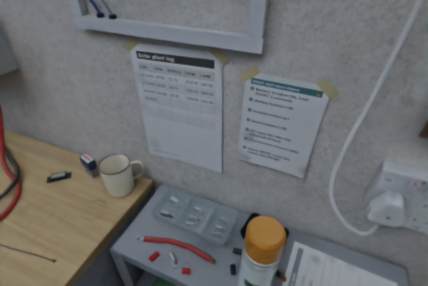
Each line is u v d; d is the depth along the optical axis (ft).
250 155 1.889
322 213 1.944
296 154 1.728
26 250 1.928
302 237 2.030
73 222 2.125
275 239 1.299
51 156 2.779
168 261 1.871
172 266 1.842
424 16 1.100
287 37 1.363
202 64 1.647
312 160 1.718
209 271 1.815
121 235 2.236
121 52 1.863
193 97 1.817
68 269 1.818
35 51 2.239
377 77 1.295
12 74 2.566
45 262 1.857
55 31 2.014
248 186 2.101
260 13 1.298
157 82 1.873
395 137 1.420
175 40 1.572
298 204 1.992
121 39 1.799
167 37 1.583
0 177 2.525
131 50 1.809
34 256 1.892
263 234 1.321
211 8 1.439
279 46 1.405
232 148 1.944
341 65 1.332
